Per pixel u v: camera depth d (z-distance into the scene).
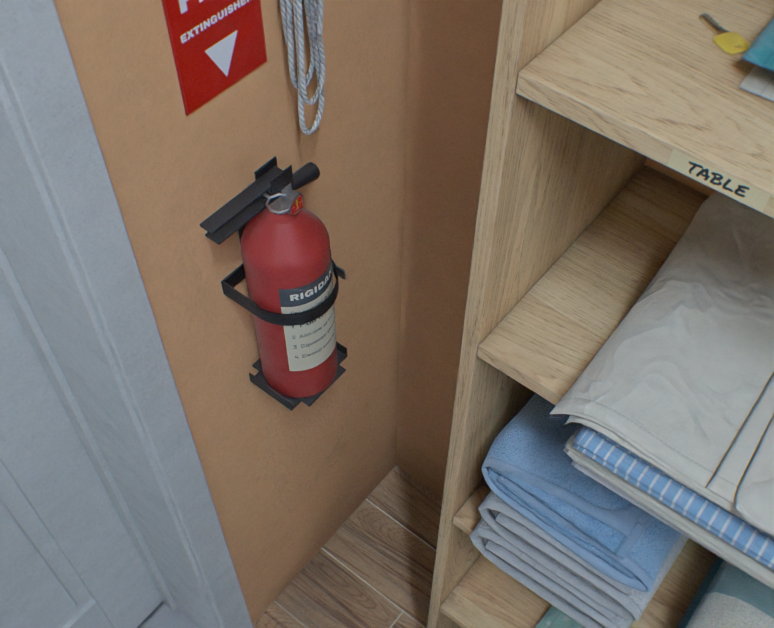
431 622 1.560
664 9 0.701
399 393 1.874
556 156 0.812
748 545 0.734
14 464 1.278
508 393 1.120
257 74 0.987
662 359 0.823
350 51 1.107
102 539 1.575
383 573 1.958
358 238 1.378
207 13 0.874
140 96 0.864
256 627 1.881
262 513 1.624
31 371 1.207
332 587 1.936
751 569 0.742
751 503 0.730
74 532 1.492
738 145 0.606
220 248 1.099
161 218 0.981
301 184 1.038
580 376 0.847
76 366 1.144
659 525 0.996
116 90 0.836
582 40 0.674
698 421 0.786
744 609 1.001
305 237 1.054
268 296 1.095
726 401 0.799
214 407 1.287
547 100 0.650
